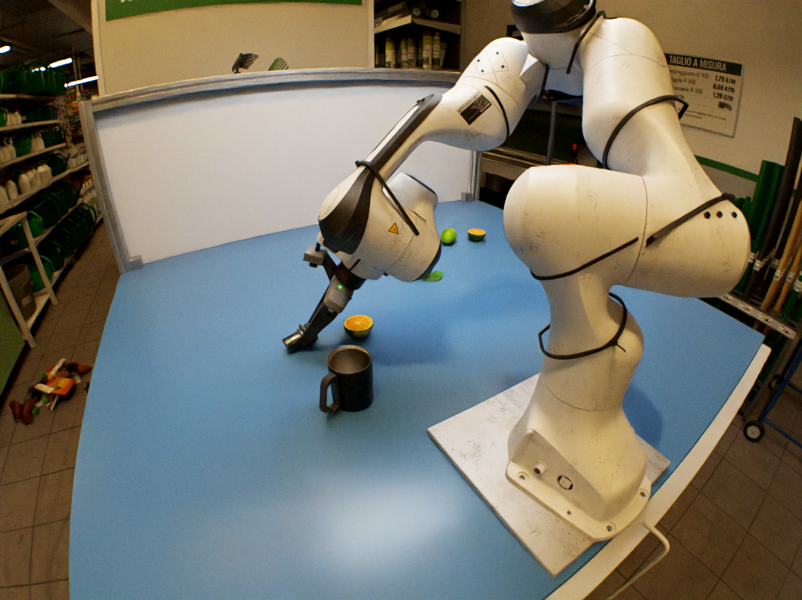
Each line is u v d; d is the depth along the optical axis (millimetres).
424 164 1486
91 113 793
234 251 1168
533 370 668
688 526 1105
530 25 388
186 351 713
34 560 881
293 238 1252
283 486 463
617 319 352
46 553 929
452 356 708
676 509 1183
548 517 407
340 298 624
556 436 410
